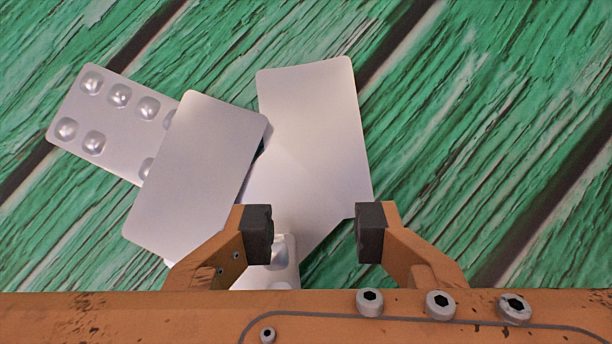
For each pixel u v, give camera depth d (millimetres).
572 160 180
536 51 190
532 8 194
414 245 97
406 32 199
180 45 211
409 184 186
